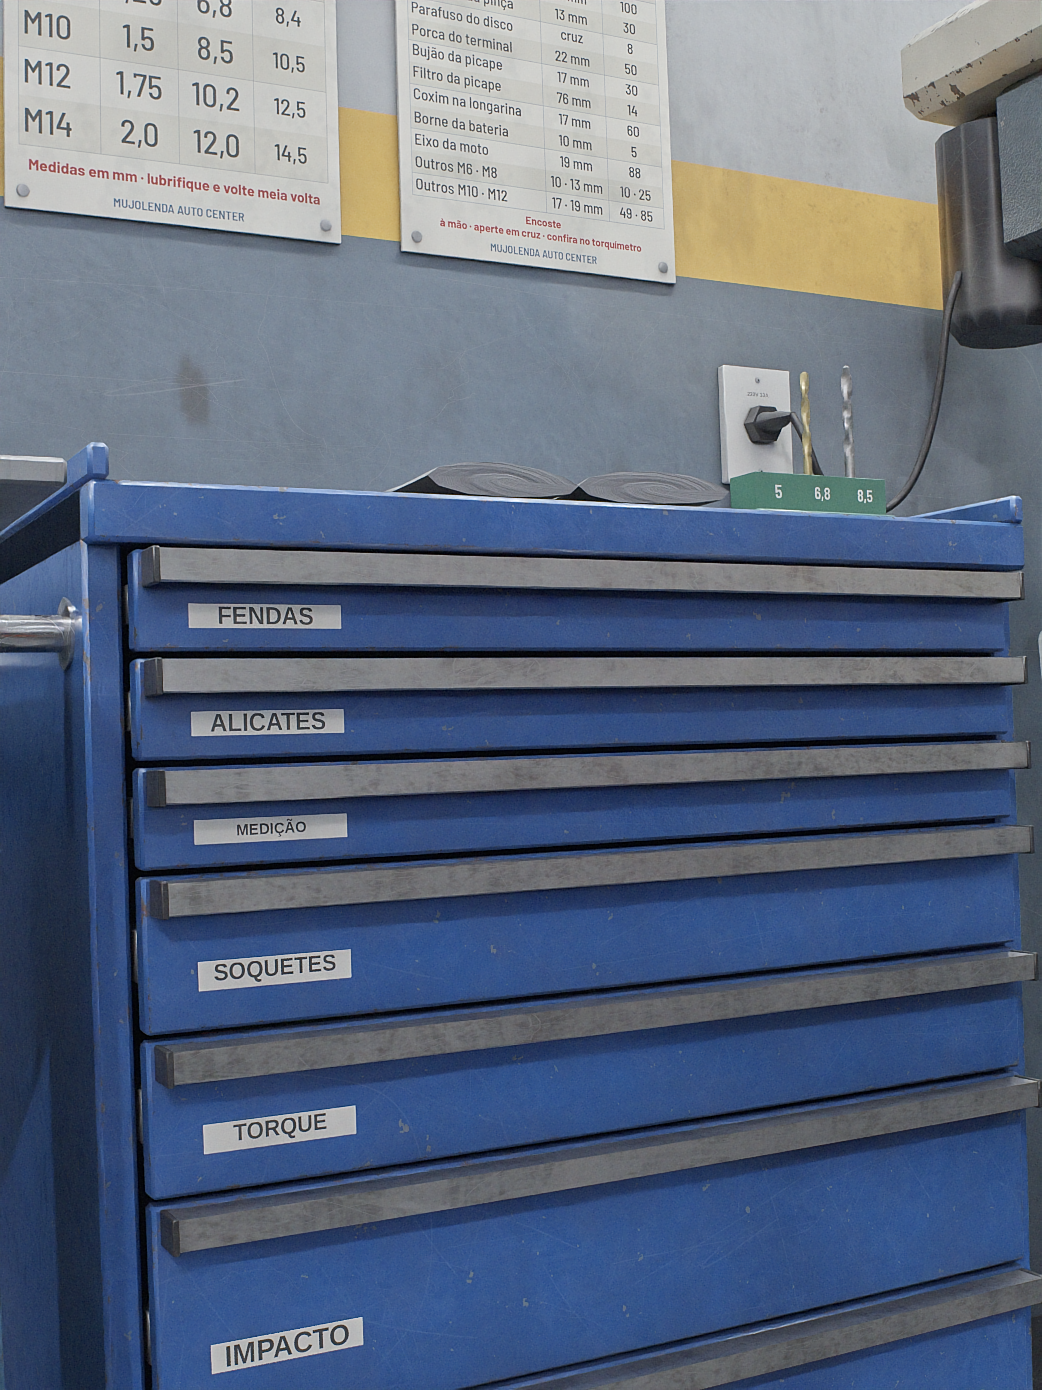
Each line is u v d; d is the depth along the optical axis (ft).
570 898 3.358
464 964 3.244
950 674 3.740
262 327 4.833
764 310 5.668
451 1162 3.227
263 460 4.820
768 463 5.601
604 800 3.403
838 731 3.686
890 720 3.756
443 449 5.088
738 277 5.623
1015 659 3.834
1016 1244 3.875
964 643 3.867
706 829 3.515
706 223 5.571
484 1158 3.255
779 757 3.513
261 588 3.083
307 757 4.667
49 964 3.298
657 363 5.458
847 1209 3.650
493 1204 3.253
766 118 5.706
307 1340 3.064
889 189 5.948
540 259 5.253
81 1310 3.117
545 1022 3.232
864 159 5.900
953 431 6.039
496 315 5.190
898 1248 3.712
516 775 3.224
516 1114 3.284
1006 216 5.288
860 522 3.738
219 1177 3.002
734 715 3.559
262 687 2.994
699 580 3.437
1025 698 6.151
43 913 3.340
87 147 4.598
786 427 5.641
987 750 3.783
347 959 3.131
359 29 5.011
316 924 3.107
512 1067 3.283
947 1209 3.781
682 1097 3.463
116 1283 2.966
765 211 5.687
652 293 5.460
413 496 3.235
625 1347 3.377
